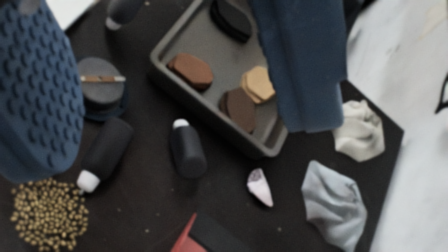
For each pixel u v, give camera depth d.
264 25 0.093
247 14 0.975
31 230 0.609
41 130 0.121
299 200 0.838
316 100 0.105
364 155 0.954
